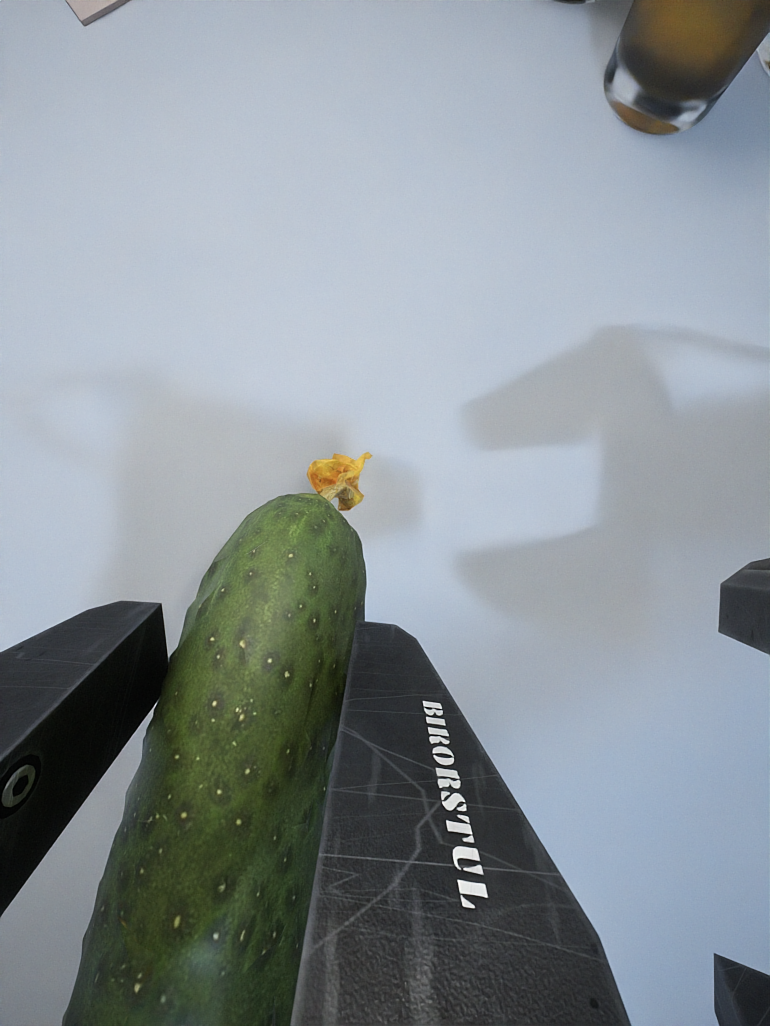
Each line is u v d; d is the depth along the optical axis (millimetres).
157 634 99
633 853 196
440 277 235
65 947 193
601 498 218
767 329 230
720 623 82
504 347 229
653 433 222
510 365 228
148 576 214
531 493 219
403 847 53
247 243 238
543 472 220
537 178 242
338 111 249
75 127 249
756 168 242
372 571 214
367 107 249
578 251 236
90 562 215
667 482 219
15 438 224
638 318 231
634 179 242
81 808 200
